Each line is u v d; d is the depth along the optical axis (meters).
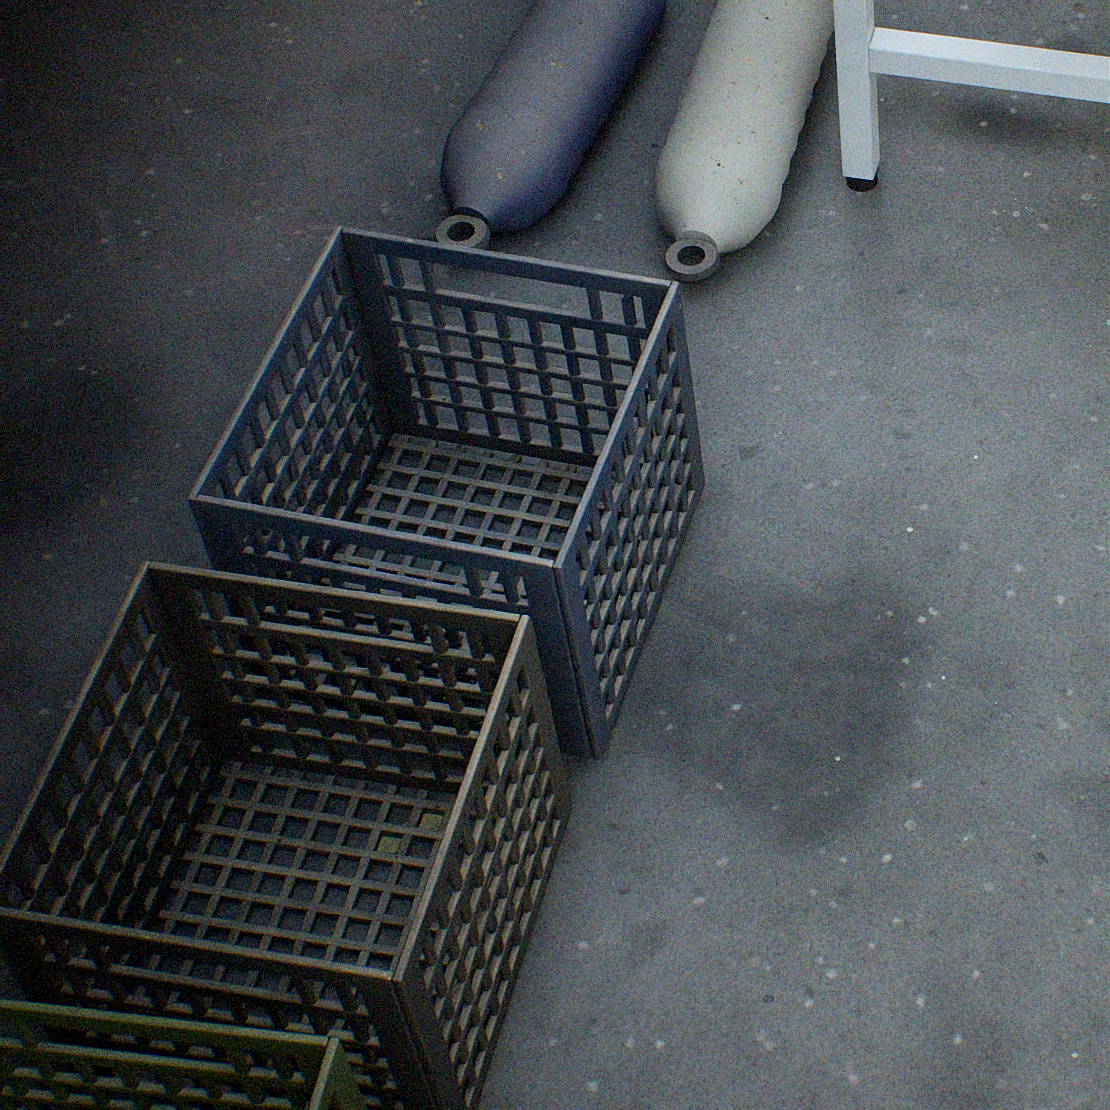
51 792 2.035
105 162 2.936
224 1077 1.933
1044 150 2.917
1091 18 3.065
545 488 2.605
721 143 2.737
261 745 2.352
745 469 2.616
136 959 2.241
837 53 2.728
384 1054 2.002
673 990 2.231
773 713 2.419
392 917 2.270
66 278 2.816
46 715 2.435
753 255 2.817
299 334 2.368
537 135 2.773
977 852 2.315
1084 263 2.798
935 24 3.064
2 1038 1.947
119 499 2.607
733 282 2.790
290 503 2.411
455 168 2.762
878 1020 2.208
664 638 2.479
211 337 2.753
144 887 2.309
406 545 2.181
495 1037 2.180
